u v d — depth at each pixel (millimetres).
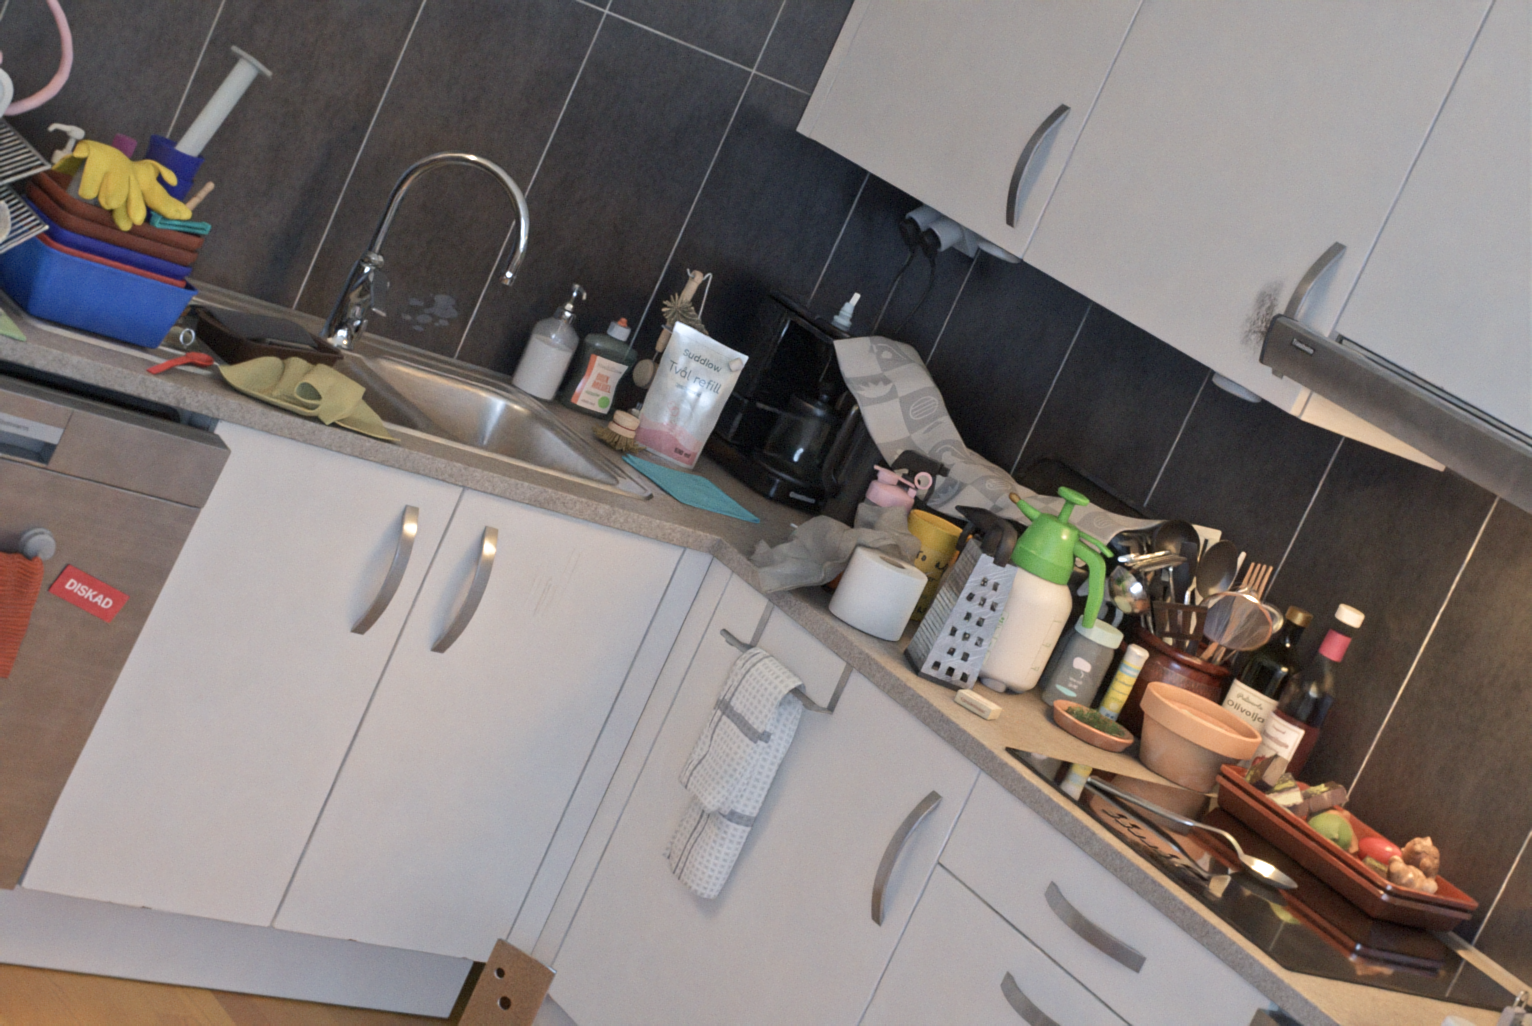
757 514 4958
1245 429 4788
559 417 4999
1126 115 4642
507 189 4685
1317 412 4301
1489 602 4377
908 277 5450
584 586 4605
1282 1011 3753
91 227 4057
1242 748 4419
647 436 5049
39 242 4036
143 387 4065
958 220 4869
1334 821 4256
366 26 4731
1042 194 4740
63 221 4041
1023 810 4116
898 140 5019
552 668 4634
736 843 4488
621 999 4645
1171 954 3873
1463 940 4285
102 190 4056
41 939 4455
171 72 4592
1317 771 4539
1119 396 5004
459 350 5047
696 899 4568
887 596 4473
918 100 5004
